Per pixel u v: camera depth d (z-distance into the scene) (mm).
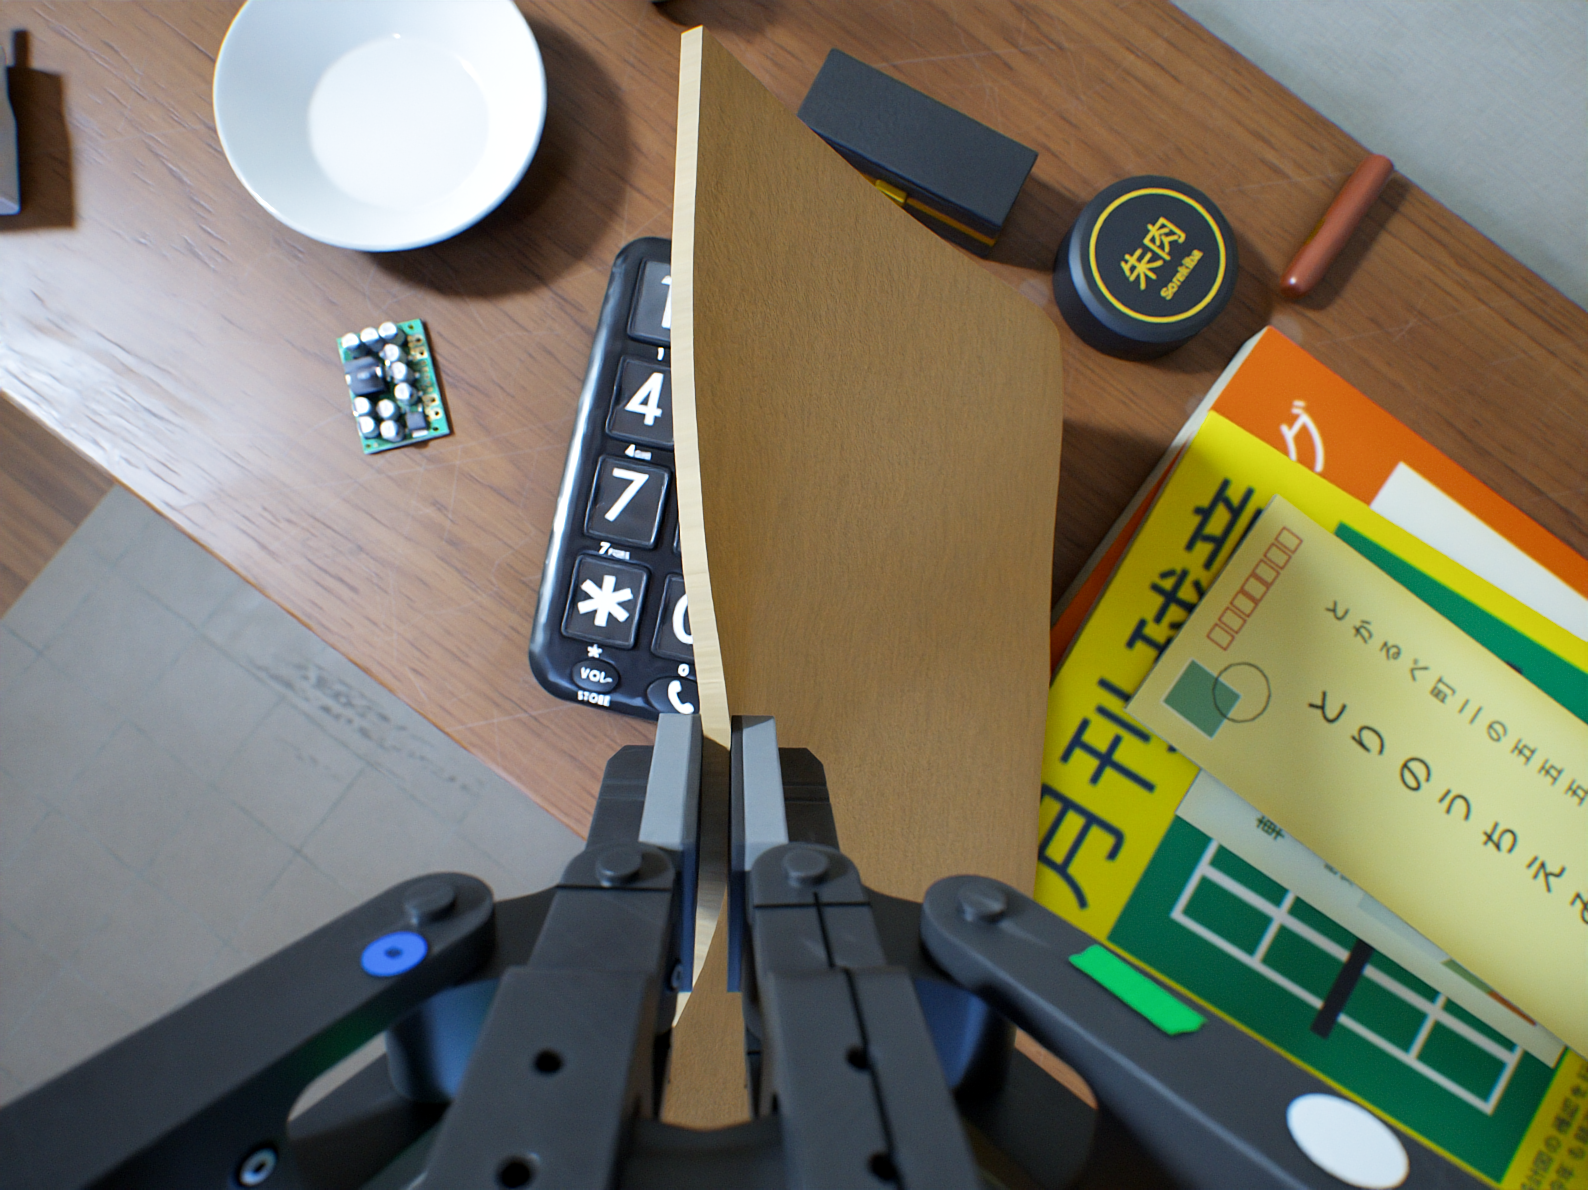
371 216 313
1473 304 340
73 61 327
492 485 321
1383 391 336
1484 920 298
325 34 317
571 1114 62
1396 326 338
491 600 318
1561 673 308
